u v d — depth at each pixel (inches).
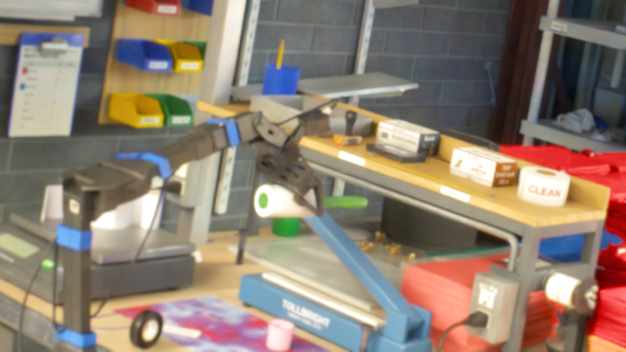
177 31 191.20
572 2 257.46
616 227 144.05
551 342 119.13
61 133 179.22
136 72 187.33
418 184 114.76
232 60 130.40
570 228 111.50
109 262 110.96
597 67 261.64
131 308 111.25
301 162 96.03
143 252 113.44
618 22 250.91
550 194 112.07
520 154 157.46
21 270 110.39
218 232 137.70
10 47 172.54
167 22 189.58
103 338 103.75
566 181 112.77
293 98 132.15
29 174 178.41
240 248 127.73
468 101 244.00
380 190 117.41
